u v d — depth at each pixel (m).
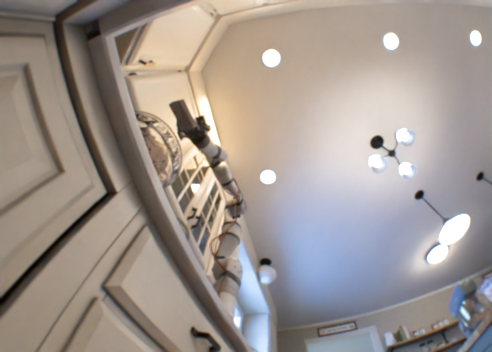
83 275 0.194
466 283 0.995
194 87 1.524
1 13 0.119
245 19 1.540
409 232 2.358
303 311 2.868
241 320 2.250
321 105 1.844
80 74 0.245
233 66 1.730
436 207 2.242
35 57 0.172
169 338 0.284
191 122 0.771
